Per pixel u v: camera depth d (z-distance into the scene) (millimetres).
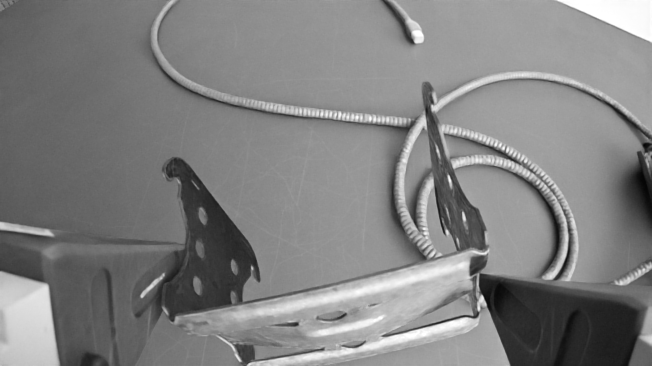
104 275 55
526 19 338
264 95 269
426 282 69
